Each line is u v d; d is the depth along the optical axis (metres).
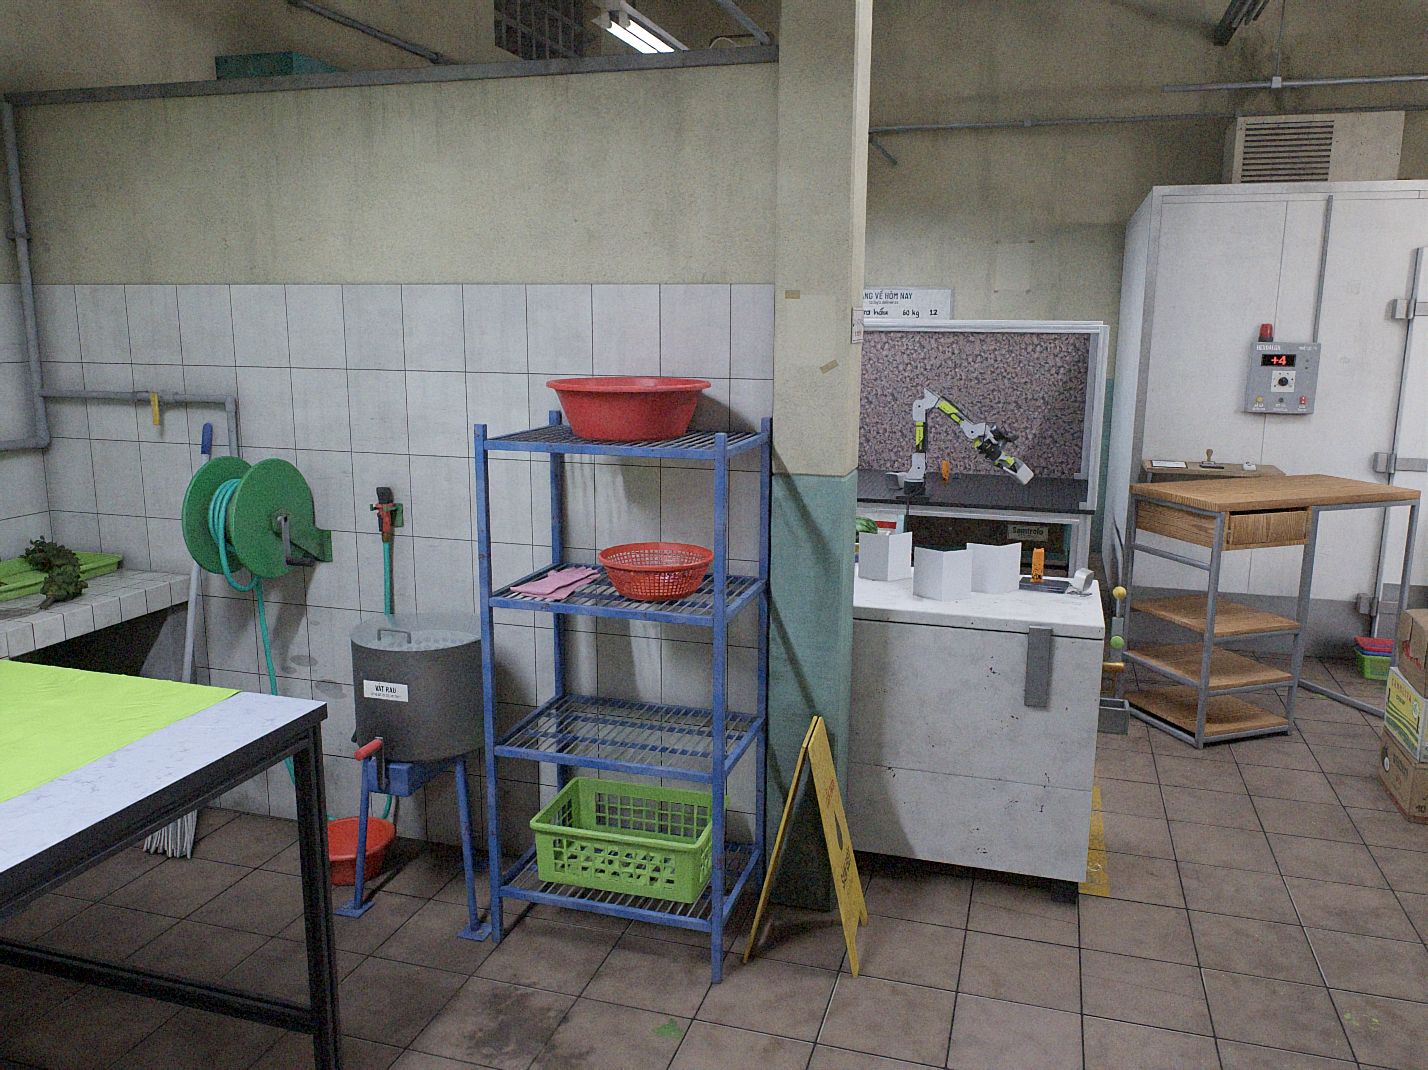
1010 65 7.568
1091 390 5.248
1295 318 5.304
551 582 2.889
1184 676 4.420
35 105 3.467
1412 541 4.522
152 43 4.030
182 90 3.291
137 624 3.590
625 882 2.911
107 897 3.186
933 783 3.223
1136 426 5.596
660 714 3.115
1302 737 4.483
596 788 3.221
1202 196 5.324
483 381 3.185
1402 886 3.305
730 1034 2.600
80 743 1.977
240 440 3.465
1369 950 2.967
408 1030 2.606
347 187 3.206
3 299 3.515
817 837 3.099
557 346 3.100
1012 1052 2.544
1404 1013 2.700
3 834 1.634
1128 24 7.317
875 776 3.271
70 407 3.634
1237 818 3.746
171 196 3.384
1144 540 5.688
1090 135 7.504
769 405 2.955
